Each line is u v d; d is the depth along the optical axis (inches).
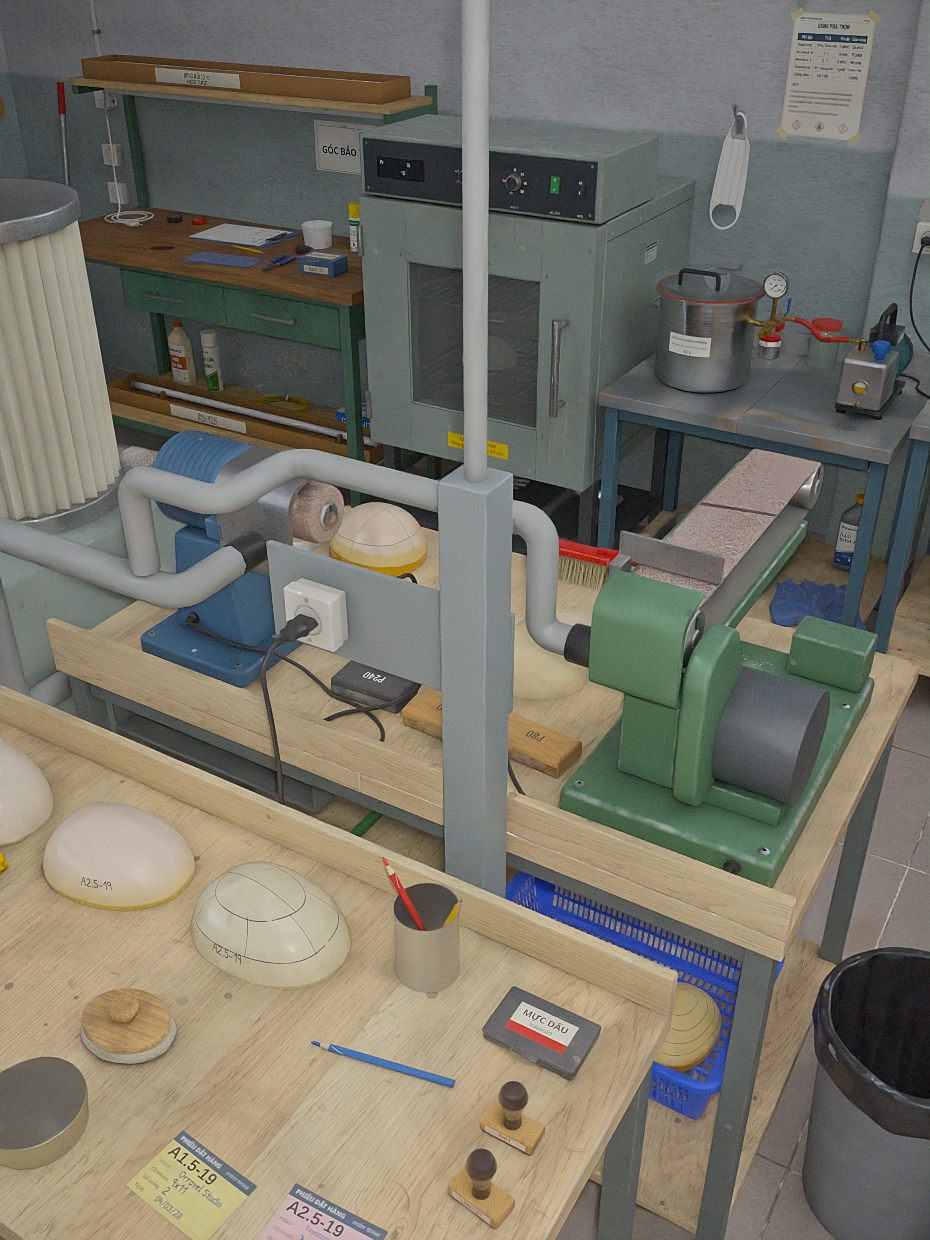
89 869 57.14
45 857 58.77
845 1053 66.79
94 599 81.85
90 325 79.44
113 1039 49.50
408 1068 49.19
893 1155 67.54
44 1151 45.48
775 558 64.12
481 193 42.66
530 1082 48.95
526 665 70.32
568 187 114.16
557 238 116.67
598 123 136.75
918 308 123.35
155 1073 49.45
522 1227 43.66
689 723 54.50
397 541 82.45
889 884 101.28
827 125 124.13
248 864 56.42
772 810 57.63
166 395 179.01
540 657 70.32
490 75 140.87
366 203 126.31
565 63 135.52
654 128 133.67
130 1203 44.56
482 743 54.53
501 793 57.91
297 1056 50.12
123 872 56.98
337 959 54.00
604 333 122.24
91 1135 47.01
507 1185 45.07
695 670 53.26
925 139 115.75
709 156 131.94
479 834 57.61
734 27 124.45
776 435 114.19
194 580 61.91
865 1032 75.89
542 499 152.02
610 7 130.07
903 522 111.92
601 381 124.97
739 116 127.38
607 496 128.52
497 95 141.57
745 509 62.47
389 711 69.54
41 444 78.00
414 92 147.03
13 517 79.54
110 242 160.24
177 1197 44.72
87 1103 48.25
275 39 153.83
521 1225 43.72
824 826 60.98
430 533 88.99
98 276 191.04
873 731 67.79
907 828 107.27
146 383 182.58
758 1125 74.59
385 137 122.15
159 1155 46.21
